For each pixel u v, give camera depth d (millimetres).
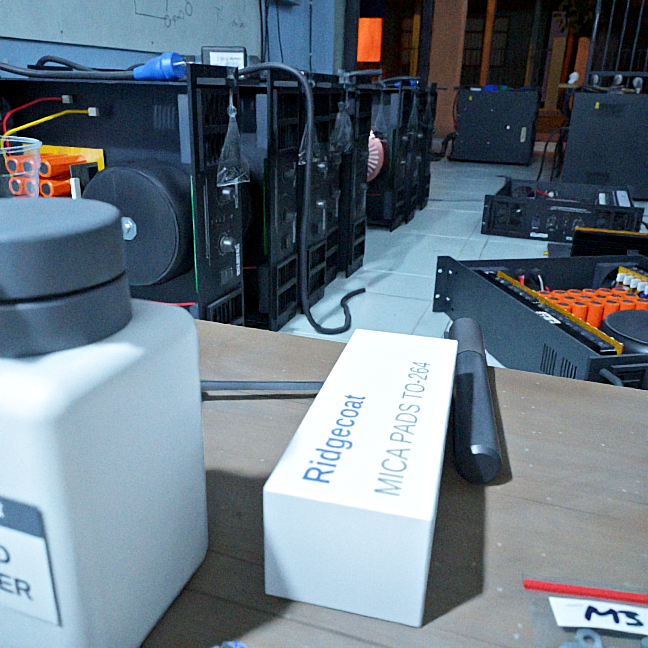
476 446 231
